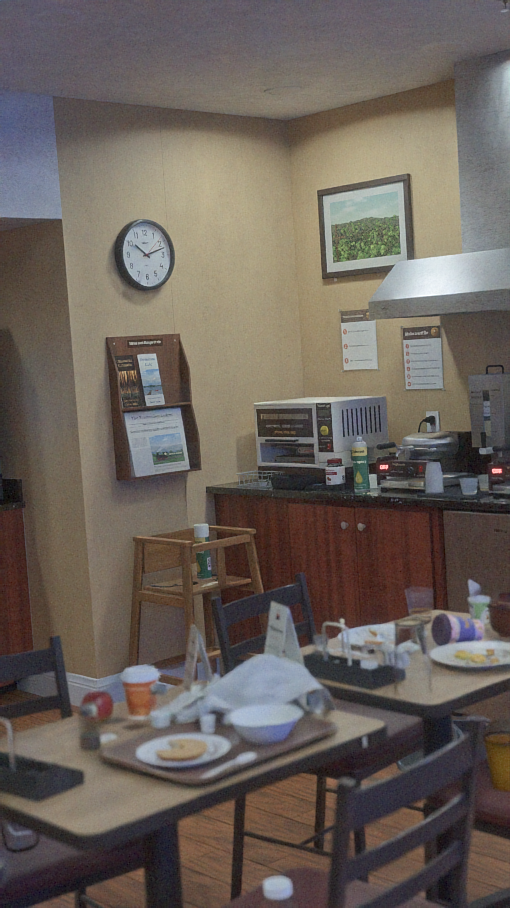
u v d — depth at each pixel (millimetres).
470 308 4966
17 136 5188
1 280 5730
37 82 5026
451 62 5151
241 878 3527
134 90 5290
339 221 6024
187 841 3986
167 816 2198
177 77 5092
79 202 5399
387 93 5708
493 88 5047
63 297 5394
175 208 5753
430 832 2160
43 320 5521
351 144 5933
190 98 5530
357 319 6014
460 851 2286
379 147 5812
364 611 5286
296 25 4389
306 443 5675
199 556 5587
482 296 4919
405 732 3394
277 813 4173
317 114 6069
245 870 3739
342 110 5952
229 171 5969
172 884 2557
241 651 3523
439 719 3151
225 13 4173
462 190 5206
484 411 5160
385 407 5774
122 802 2239
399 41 4727
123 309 5565
